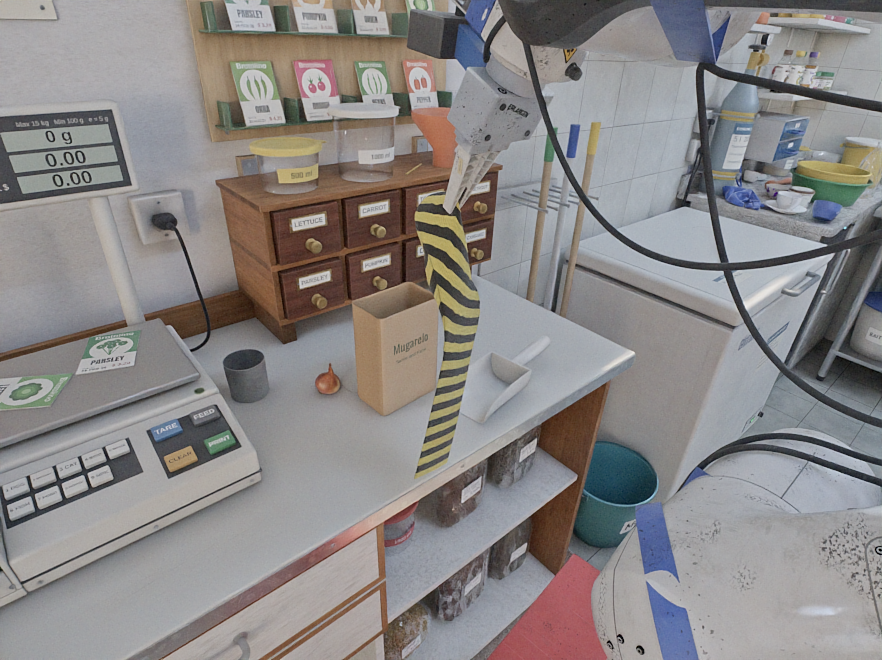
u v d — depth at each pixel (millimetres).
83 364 734
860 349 2439
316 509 676
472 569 1278
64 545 549
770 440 370
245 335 1050
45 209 814
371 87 1049
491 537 1096
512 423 841
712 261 1619
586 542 1686
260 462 745
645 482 1676
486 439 805
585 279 1687
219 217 1004
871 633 227
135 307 839
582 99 1548
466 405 873
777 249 1741
